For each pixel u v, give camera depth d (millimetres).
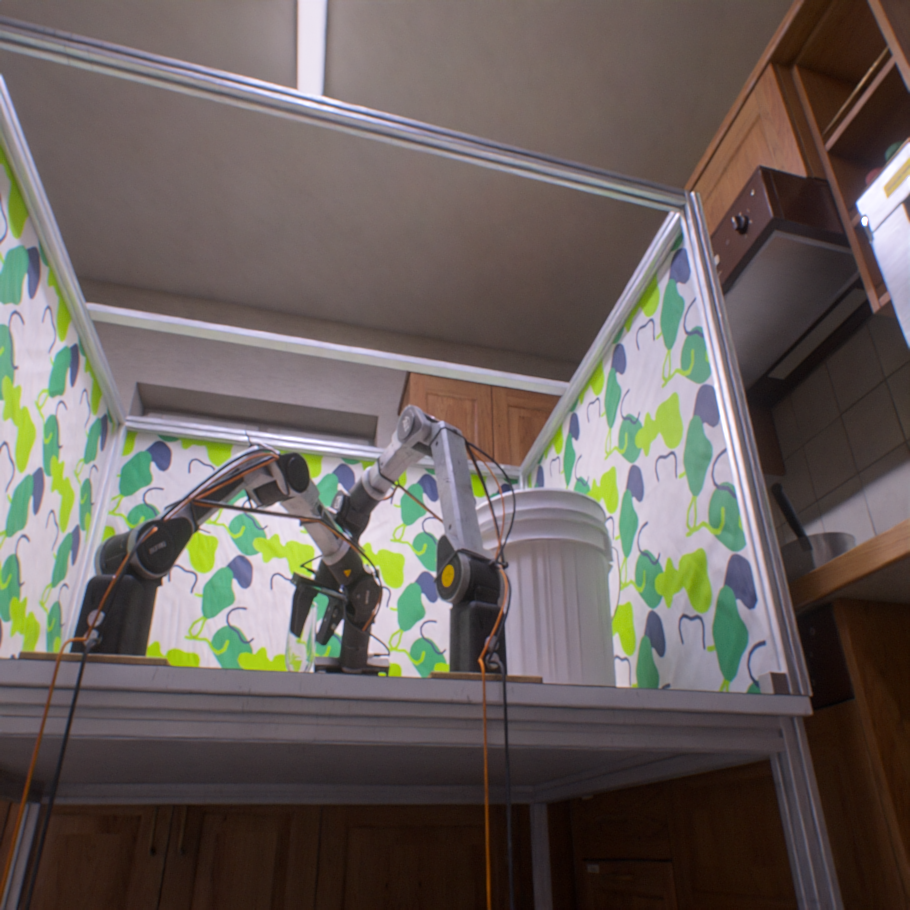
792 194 1448
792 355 1791
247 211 2585
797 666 894
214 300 2996
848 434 1708
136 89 2167
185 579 1773
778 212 1405
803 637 1062
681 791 1372
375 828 1775
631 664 1370
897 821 871
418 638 1879
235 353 2913
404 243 2734
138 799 1502
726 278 1545
